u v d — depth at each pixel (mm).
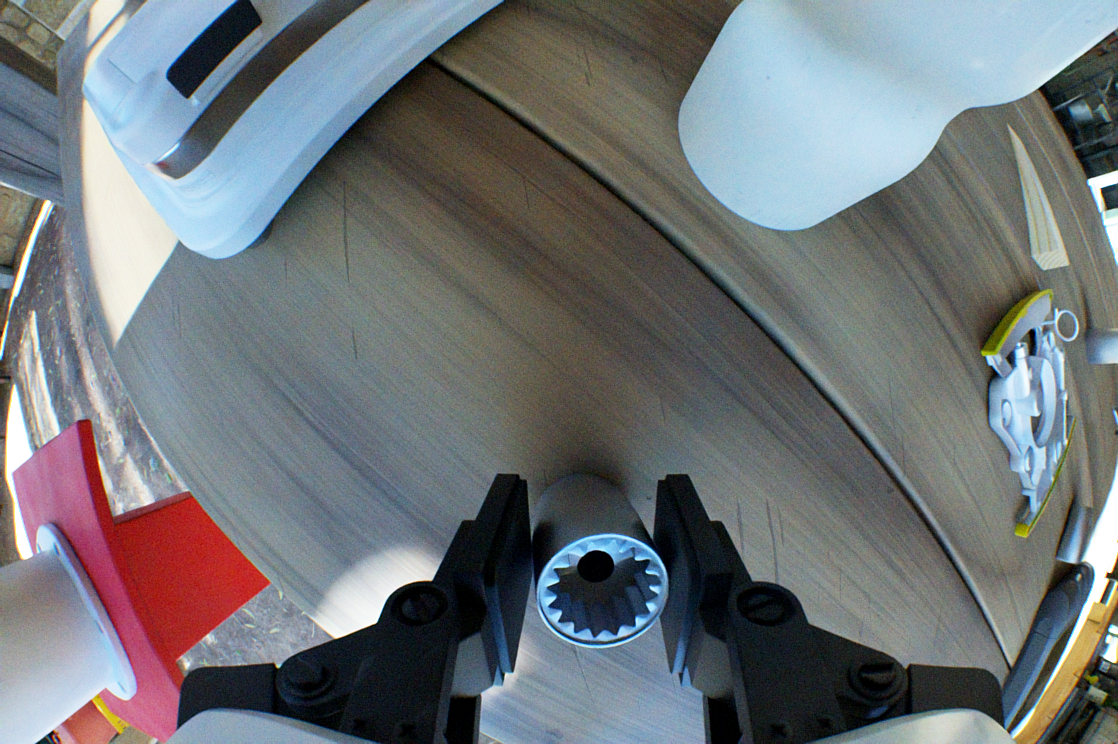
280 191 92
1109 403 186
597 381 123
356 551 115
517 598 80
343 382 114
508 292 119
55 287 649
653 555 78
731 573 60
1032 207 146
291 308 111
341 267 113
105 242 94
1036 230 146
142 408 102
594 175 126
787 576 132
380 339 115
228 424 109
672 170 124
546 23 118
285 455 112
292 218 110
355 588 115
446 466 118
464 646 55
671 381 125
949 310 140
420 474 117
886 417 136
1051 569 169
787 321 129
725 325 127
